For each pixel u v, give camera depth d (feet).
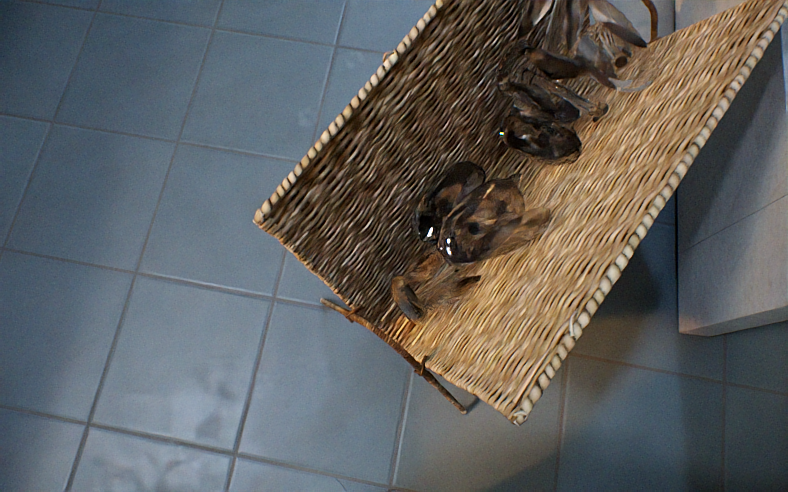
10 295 2.474
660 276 2.420
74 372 2.372
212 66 2.774
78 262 2.508
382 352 2.361
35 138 2.689
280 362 2.361
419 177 1.852
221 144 2.653
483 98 1.932
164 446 2.279
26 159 2.659
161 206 2.573
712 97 1.553
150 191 2.595
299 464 2.246
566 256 1.588
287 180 1.447
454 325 1.852
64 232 2.550
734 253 1.968
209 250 2.507
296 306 2.426
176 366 2.368
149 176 2.617
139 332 2.412
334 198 1.599
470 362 1.614
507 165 2.214
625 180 1.616
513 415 1.285
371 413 2.294
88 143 2.673
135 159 2.643
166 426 2.301
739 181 1.992
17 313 2.450
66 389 2.354
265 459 2.255
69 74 2.784
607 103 2.083
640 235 1.381
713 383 2.291
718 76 1.597
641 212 1.440
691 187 2.361
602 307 2.389
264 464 2.250
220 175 2.608
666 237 2.468
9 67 2.805
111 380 2.359
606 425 2.257
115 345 2.400
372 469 2.234
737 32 1.687
